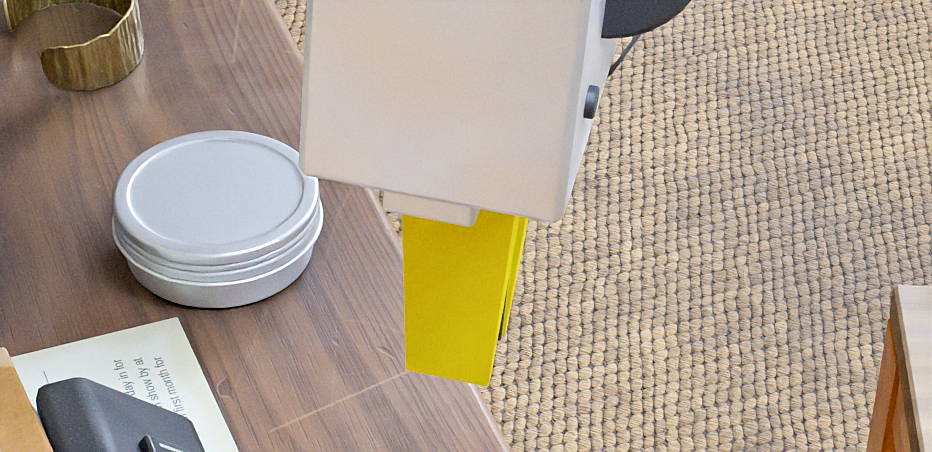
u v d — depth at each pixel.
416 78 0.396
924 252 2.010
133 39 0.875
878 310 1.948
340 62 0.398
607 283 1.974
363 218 0.810
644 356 1.900
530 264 1.993
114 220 0.775
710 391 1.867
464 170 0.405
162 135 0.848
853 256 2.005
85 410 0.536
